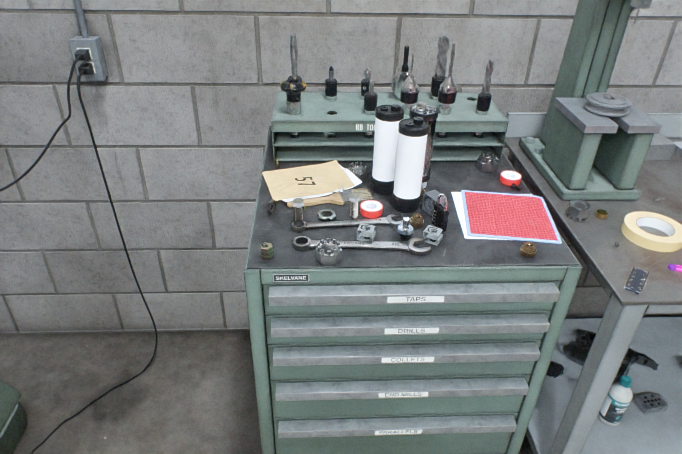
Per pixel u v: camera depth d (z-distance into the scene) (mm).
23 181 1722
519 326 1070
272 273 1000
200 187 1765
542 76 1608
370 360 1105
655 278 1060
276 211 1168
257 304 1041
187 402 1834
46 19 1455
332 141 1363
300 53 1537
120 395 1853
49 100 1579
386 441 1312
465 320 1074
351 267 1008
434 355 1106
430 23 1508
